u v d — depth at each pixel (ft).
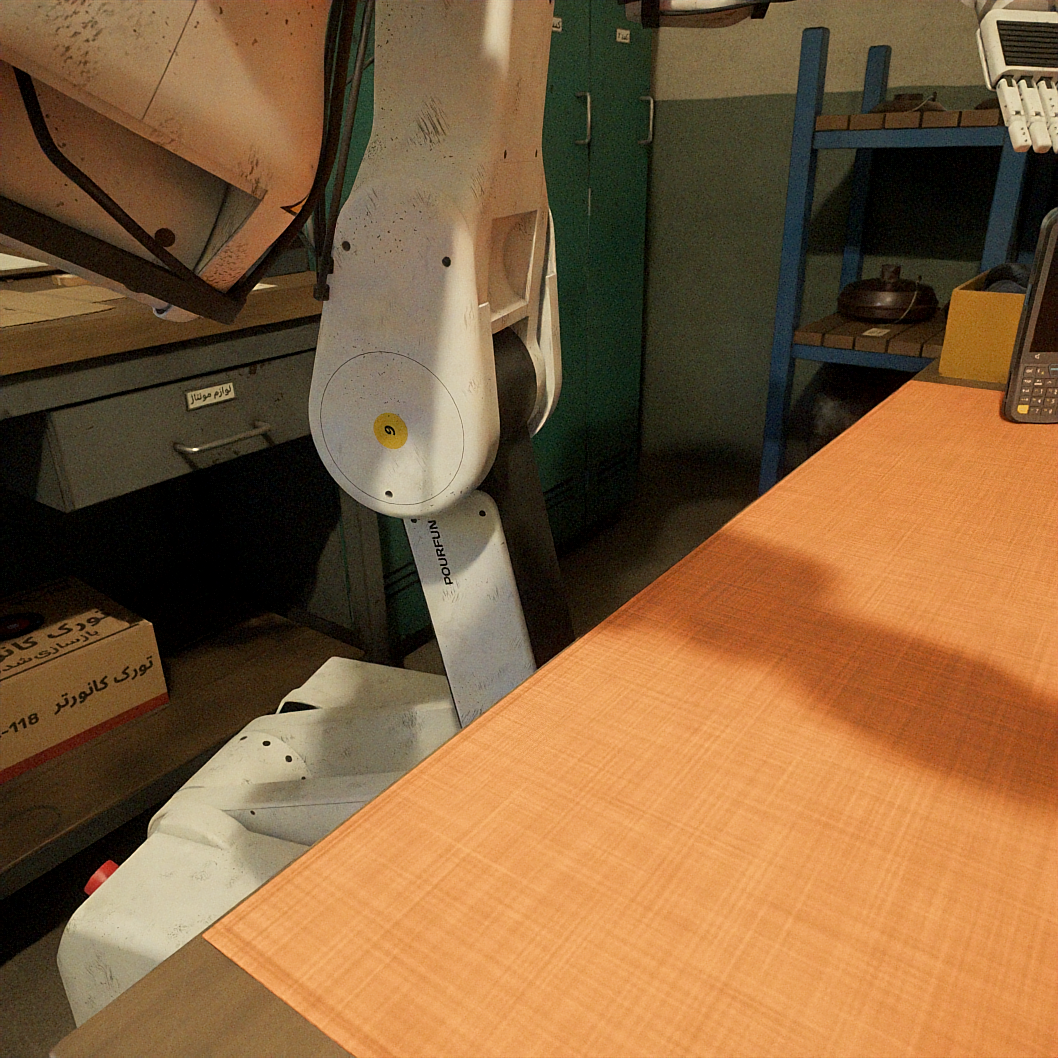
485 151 2.045
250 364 4.063
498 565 2.505
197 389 3.851
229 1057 0.873
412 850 1.120
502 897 1.047
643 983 0.936
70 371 3.374
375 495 2.333
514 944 0.985
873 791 1.209
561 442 7.300
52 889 4.477
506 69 2.000
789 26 8.234
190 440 3.886
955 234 8.008
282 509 5.765
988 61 2.876
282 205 1.071
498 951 0.977
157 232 1.161
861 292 7.503
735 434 9.995
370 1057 0.864
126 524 5.906
